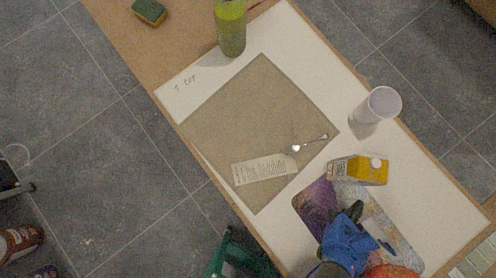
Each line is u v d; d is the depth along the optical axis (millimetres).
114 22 763
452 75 1573
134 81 1577
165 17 762
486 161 1477
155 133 1516
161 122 1528
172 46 748
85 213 1434
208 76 730
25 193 1456
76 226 1421
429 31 1628
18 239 1261
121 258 1390
